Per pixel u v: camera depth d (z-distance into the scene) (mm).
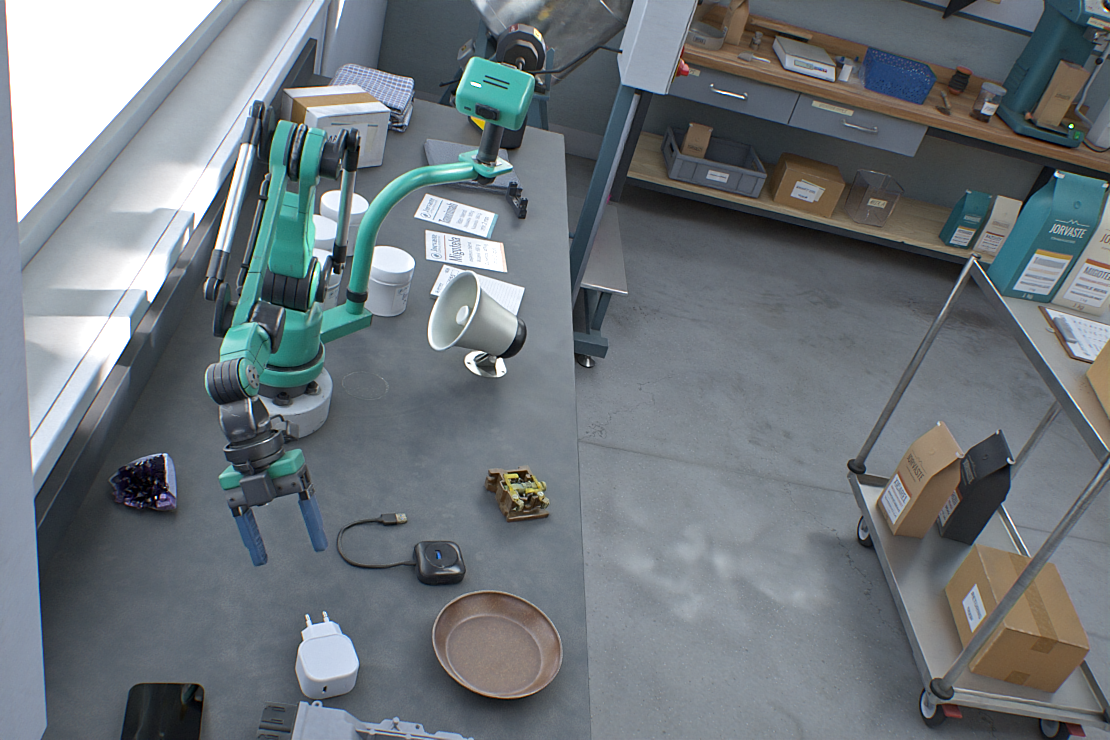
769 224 4637
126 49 1493
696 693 2342
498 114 1318
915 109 4050
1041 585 2490
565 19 2827
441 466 1368
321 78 2316
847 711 2418
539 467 1420
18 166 1192
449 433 1428
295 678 1049
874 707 2451
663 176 4237
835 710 2411
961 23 4371
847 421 3458
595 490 2824
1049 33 4103
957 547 2811
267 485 979
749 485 3027
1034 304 2462
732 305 3913
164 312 1363
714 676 2397
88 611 1048
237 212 1052
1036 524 3259
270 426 998
